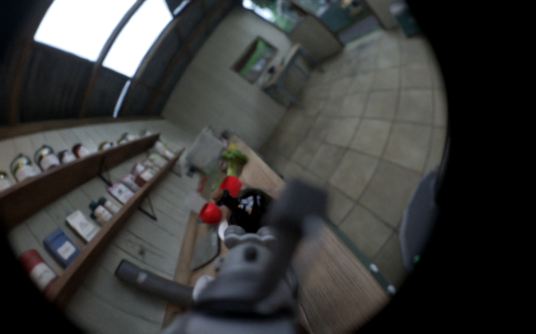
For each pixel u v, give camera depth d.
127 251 0.356
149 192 0.716
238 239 0.140
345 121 1.085
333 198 0.817
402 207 0.229
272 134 2.761
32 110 0.292
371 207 0.459
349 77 1.223
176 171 1.246
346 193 0.723
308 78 2.514
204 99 2.677
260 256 0.083
